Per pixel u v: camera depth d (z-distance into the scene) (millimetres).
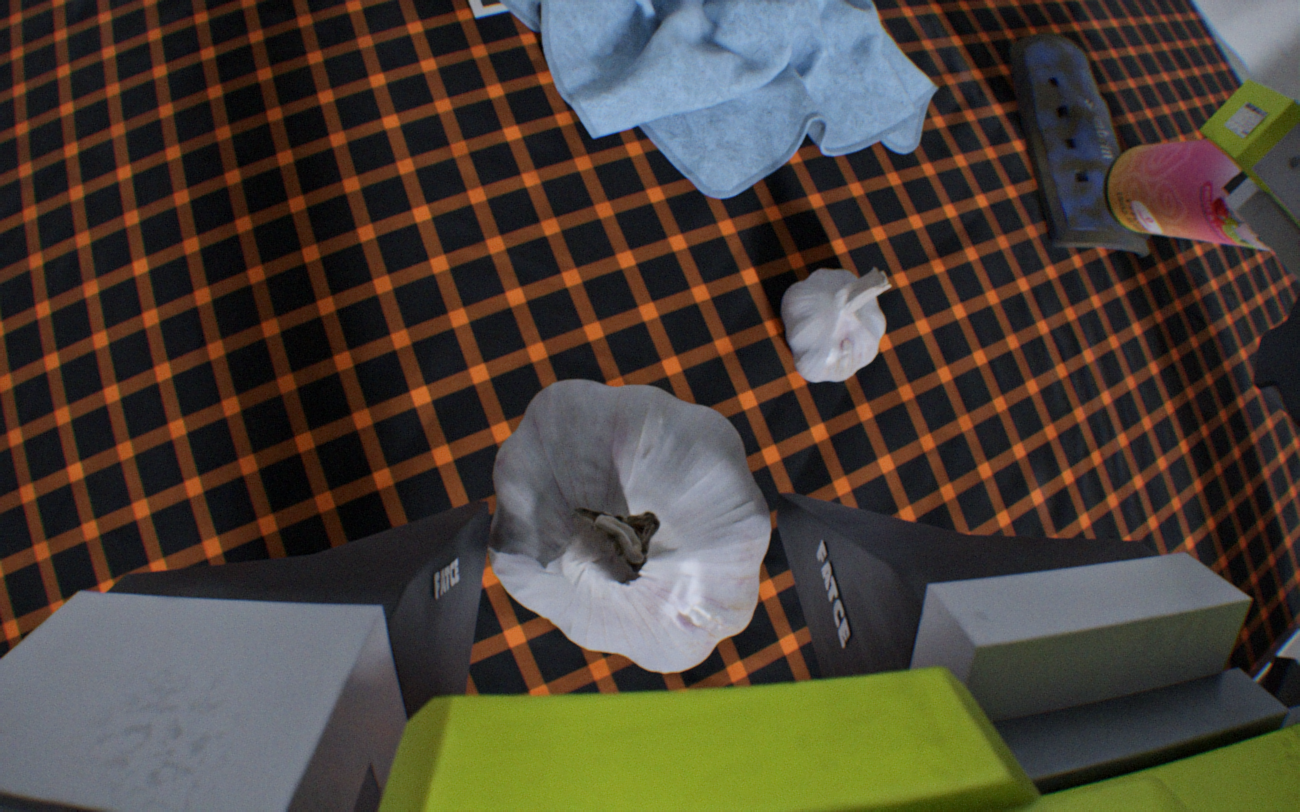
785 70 376
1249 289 467
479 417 327
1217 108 509
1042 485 383
